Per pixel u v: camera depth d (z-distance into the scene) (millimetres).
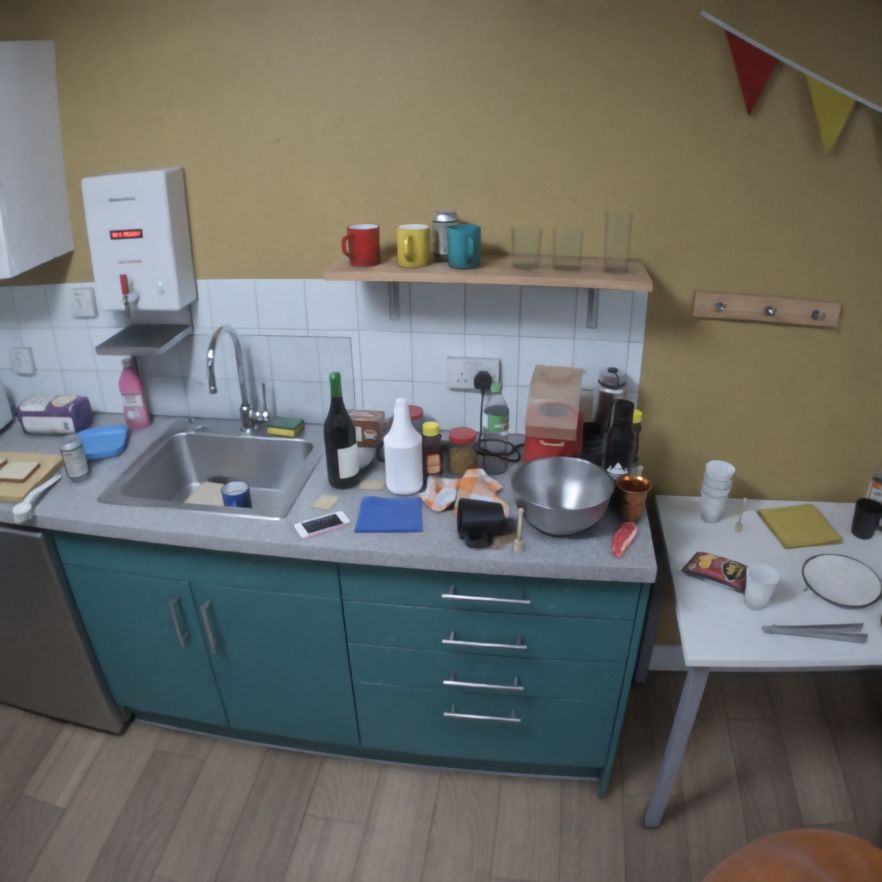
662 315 1891
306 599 1733
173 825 1830
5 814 1761
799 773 1967
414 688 1829
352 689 1866
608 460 1709
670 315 1888
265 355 2084
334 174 1827
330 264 1941
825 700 2236
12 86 1580
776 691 2301
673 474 2100
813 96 1545
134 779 1968
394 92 1713
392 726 1912
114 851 1717
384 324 1998
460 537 1636
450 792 1994
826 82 1523
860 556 1796
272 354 2080
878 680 2288
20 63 1588
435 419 2111
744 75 1553
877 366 1863
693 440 2043
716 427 2015
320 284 1967
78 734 2105
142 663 1944
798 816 1819
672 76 1609
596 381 1947
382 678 1826
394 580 1669
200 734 2161
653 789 1813
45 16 1676
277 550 1623
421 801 1964
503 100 1692
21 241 1745
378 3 1612
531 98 1682
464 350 2005
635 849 1786
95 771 1976
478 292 1924
